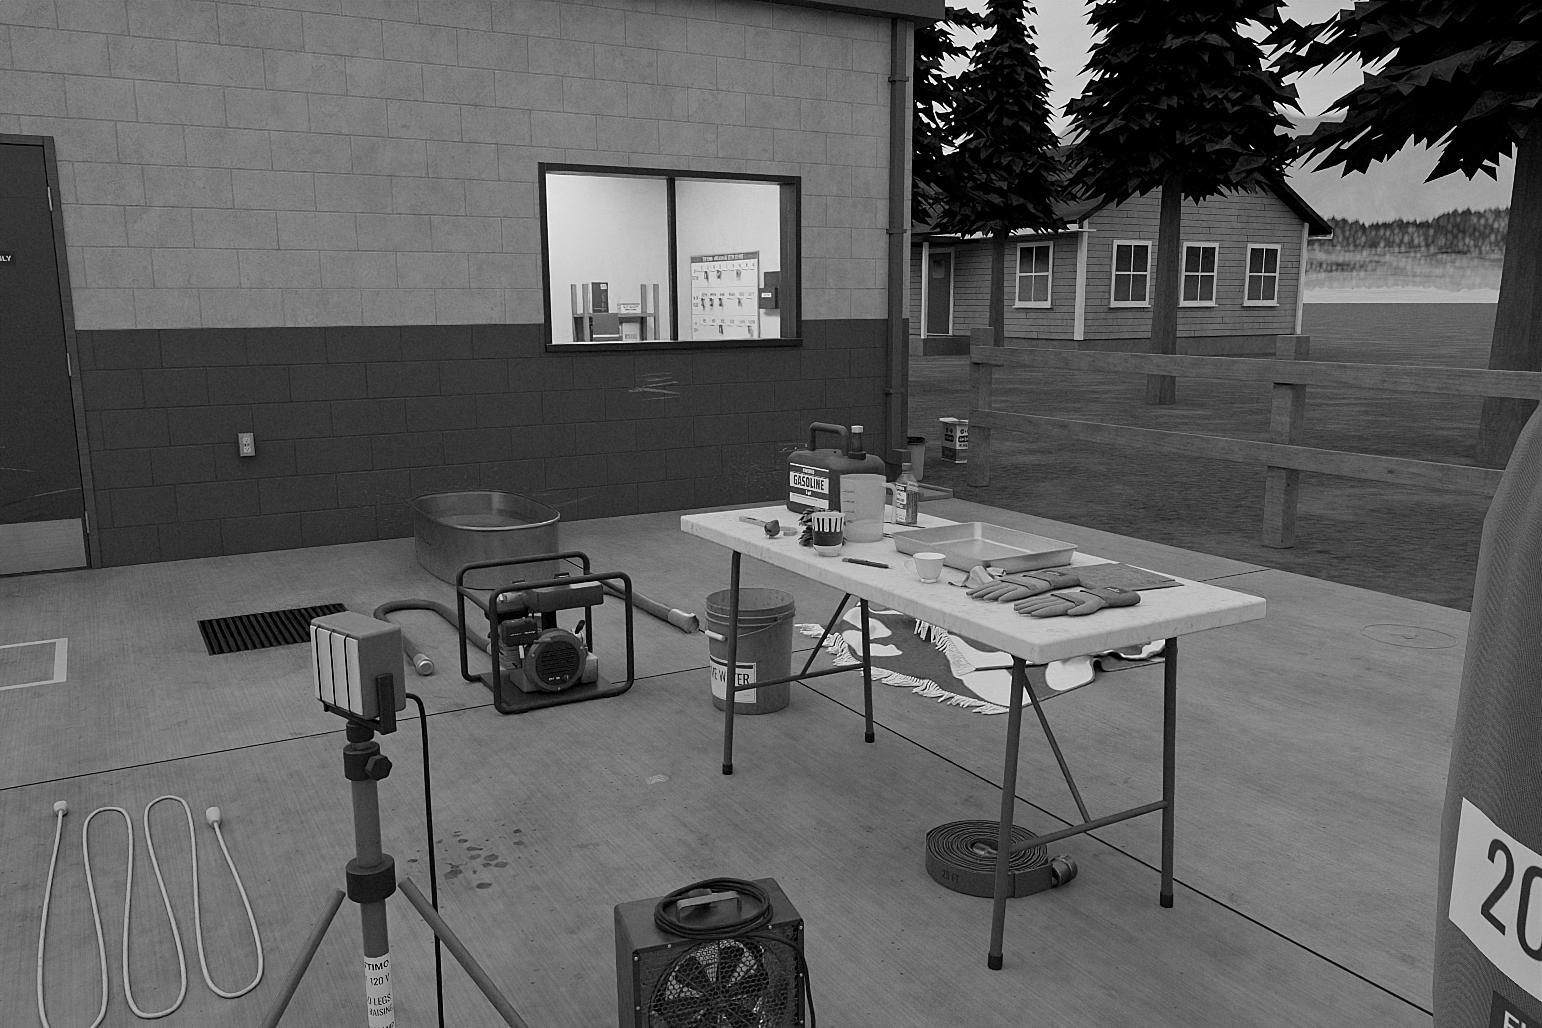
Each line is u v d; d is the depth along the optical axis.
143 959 2.479
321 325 6.495
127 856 2.941
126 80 5.865
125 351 6.049
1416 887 2.754
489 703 4.049
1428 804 3.205
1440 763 3.486
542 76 6.878
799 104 7.735
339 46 6.319
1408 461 5.759
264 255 6.299
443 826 3.101
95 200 5.880
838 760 3.532
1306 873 2.824
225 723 3.869
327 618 1.787
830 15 7.744
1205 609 2.353
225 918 2.642
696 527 3.320
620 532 7.035
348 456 6.676
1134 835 3.029
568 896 2.732
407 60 6.499
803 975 2.065
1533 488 0.462
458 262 6.808
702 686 4.216
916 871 2.844
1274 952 2.484
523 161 6.901
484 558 5.608
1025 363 8.039
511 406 7.098
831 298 8.091
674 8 7.209
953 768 3.467
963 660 4.430
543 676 3.994
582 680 4.136
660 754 3.586
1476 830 0.485
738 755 3.575
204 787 3.358
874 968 2.432
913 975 2.406
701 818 3.141
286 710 3.990
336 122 6.371
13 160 5.689
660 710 3.971
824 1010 2.289
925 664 4.402
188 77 5.995
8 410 5.840
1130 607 2.369
